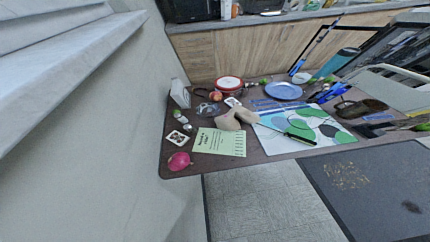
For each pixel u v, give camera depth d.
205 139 0.392
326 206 0.749
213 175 0.916
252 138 0.385
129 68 0.345
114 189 0.210
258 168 0.928
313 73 0.614
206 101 0.522
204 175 0.920
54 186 0.140
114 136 0.237
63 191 0.147
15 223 0.110
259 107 0.476
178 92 0.392
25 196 0.119
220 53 1.186
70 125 0.171
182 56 1.151
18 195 0.116
